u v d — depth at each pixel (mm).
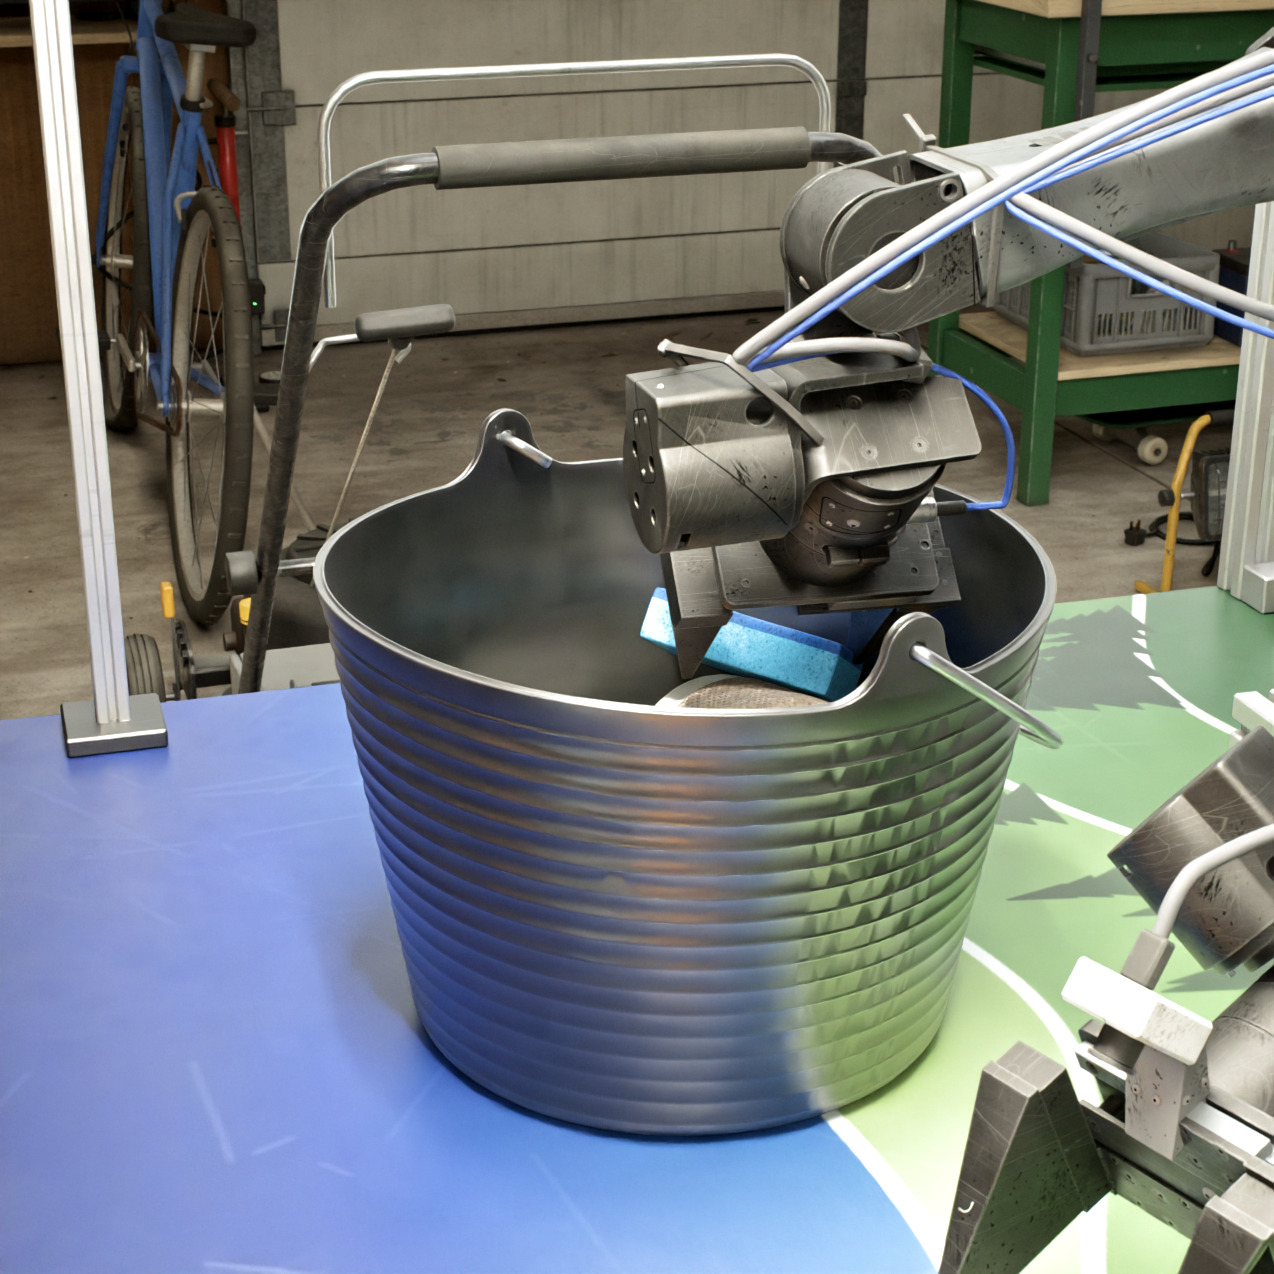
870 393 949
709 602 1036
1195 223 5746
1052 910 1196
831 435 938
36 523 4025
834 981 964
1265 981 829
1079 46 3772
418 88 5020
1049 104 3871
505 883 948
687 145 1657
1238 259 4180
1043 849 1261
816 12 5242
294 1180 974
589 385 4866
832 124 5351
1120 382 4098
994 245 915
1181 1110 775
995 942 1165
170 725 1415
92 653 1370
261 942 1164
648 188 5266
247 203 4956
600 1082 983
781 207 5384
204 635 3534
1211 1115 774
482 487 1154
